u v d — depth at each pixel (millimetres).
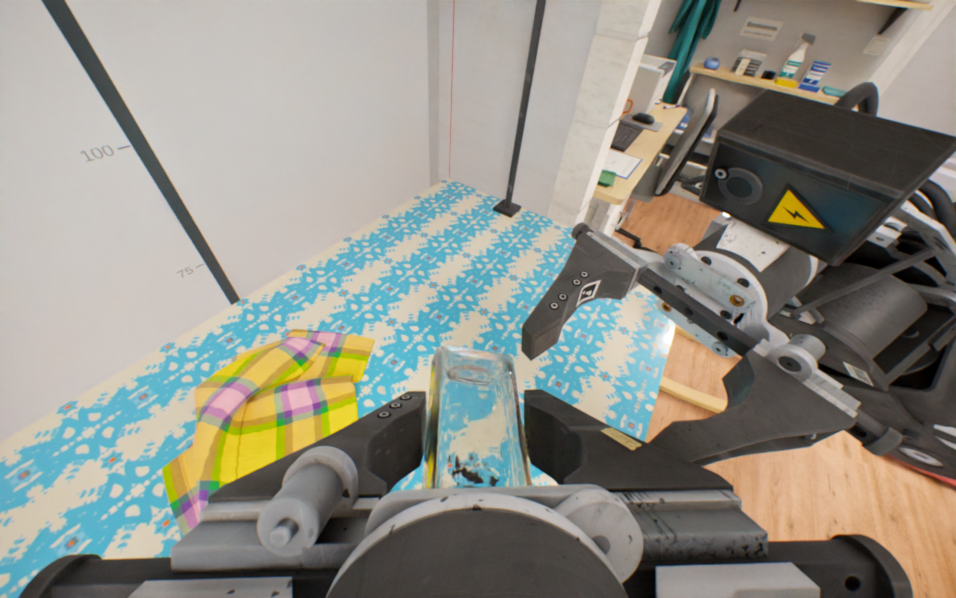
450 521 53
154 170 591
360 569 51
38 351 568
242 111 664
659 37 2550
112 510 401
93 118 506
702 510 81
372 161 997
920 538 1168
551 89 920
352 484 80
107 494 411
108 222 571
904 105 3128
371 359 577
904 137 121
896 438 137
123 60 506
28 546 372
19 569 359
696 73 2510
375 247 786
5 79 430
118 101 520
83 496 408
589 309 710
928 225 182
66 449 441
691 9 2315
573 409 137
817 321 231
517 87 965
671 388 1463
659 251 2233
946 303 209
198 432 422
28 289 527
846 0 2012
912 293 216
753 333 183
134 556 374
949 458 248
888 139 123
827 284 241
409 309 664
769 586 67
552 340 190
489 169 1169
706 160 2672
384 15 827
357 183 986
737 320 191
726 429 138
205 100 608
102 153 530
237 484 88
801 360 144
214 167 666
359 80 847
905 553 1131
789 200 144
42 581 68
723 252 182
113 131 529
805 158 130
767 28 2236
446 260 778
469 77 1024
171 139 592
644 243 2282
